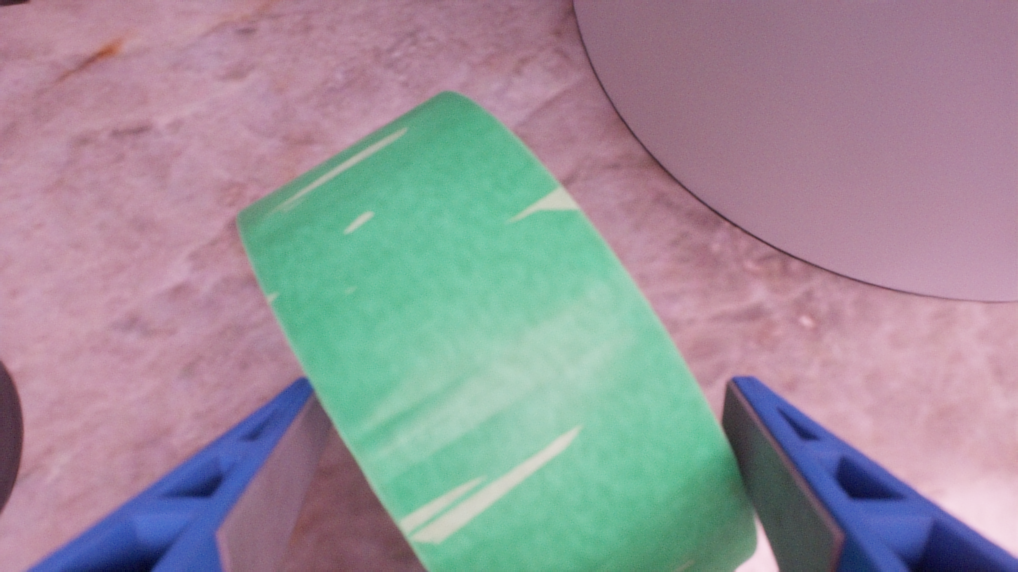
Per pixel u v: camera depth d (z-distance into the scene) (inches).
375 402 3.96
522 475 3.99
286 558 8.24
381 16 10.40
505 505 3.98
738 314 8.79
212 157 9.87
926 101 5.35
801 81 6.00
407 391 3.97
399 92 10.01
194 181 9.77
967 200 6.26
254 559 3.56
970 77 4.94
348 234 4.44
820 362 8.55
